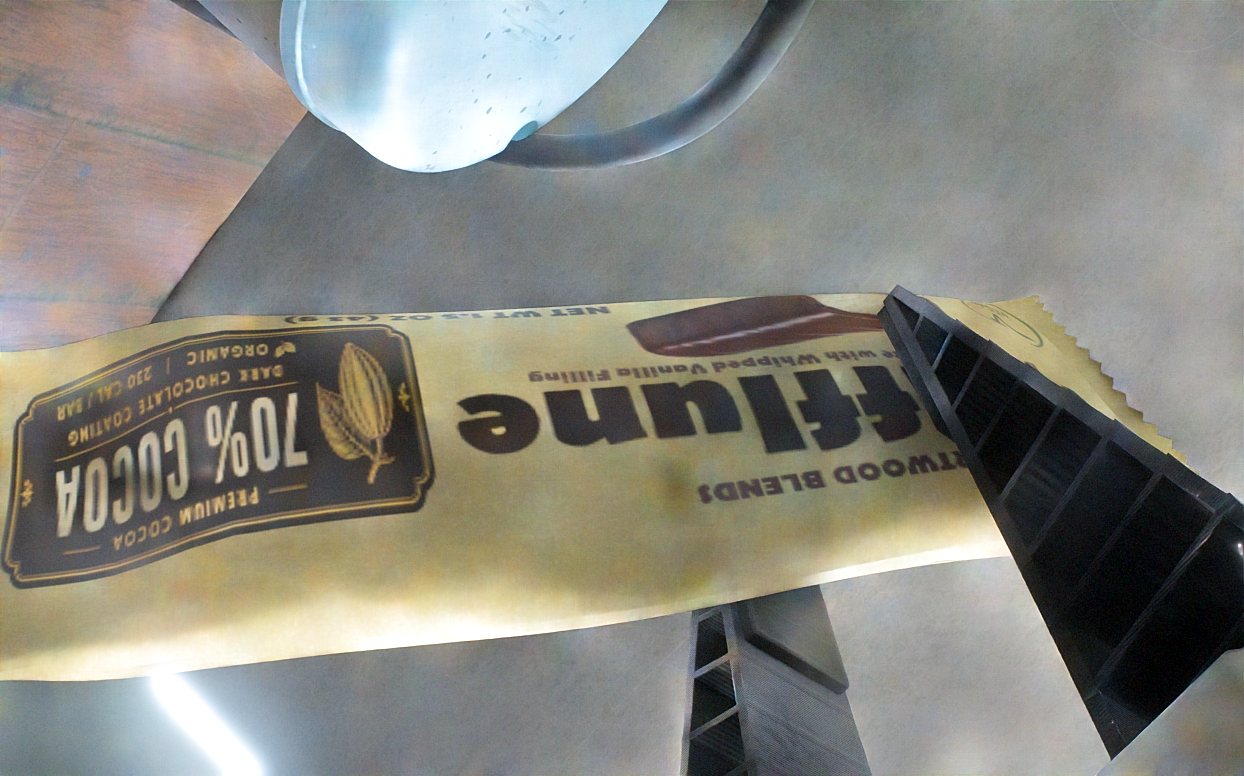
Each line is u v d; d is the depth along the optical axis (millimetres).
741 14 1296
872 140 1265
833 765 159
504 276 1366
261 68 582
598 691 1348
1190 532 119
